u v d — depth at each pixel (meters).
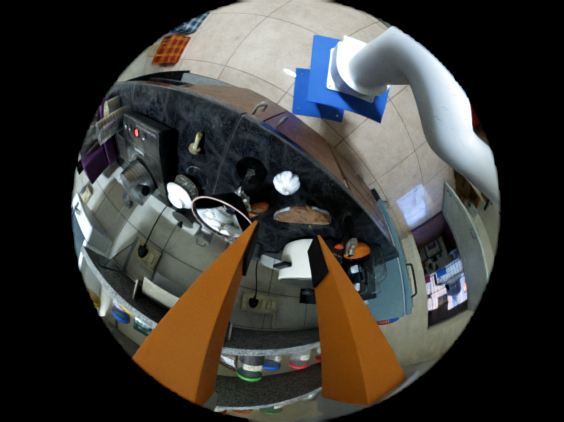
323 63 0.133
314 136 0.596
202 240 0.432
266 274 0.641
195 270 0.430
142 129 0.110
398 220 1.479
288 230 0.455
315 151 0.402
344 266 0.521
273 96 0.668
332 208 0.339
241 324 0.405
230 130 0.203
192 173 0.297
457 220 0.532
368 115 0.213
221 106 0.161
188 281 0.381
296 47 0.312
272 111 0.416
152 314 0.112
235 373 0.184
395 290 0.525
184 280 0.371
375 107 0.188
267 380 0.187
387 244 0.469
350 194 0.297
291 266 0.395
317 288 0.058
